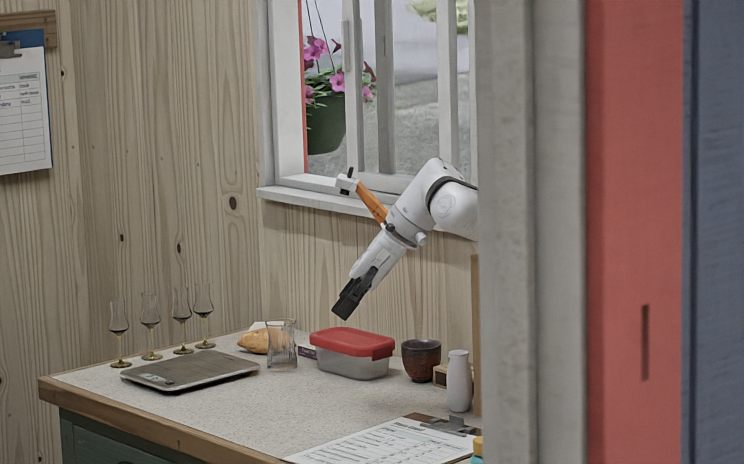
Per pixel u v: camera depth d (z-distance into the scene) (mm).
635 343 1280
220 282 3787
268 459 2800
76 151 4124
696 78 1320
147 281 4001
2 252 4028
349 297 2892
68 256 4148
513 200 1276
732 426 1408
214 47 3667
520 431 1309
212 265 3799
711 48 1323
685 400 1361
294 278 3589
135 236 4009
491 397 1344
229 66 3639
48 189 4087
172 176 3859
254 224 3662
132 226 4011
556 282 1273
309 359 3376
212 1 3647
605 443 1273
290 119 3605
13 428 4111
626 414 1284
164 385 3168
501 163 1279
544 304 1286
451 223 2785
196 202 3806
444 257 3240
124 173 4001
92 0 3985
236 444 2880
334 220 3463
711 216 1352
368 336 3283
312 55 3885
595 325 1259
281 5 3550
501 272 1297
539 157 1266
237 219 3704
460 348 3247
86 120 4085
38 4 4003
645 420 1300
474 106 3115
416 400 3091
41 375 4143
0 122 3935
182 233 3865
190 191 3816
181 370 3262
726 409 1399
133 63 3902
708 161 1340
